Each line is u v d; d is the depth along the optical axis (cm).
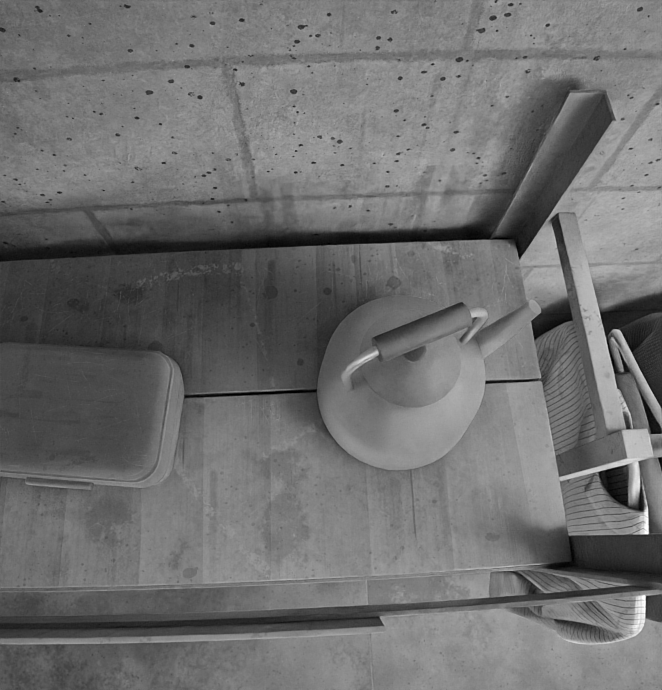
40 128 50.0
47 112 48.2
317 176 59.5
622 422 58.7
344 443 56.5
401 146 55.4
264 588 194.2
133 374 54.3
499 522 56.4
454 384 48.7
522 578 106.1
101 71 44.3
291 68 45.3
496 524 56.4
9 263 67.0
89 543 55.6
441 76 46.8
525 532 56.1
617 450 55.6
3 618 38.0
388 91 48.2
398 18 41.1
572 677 183.5
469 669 184.9
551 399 90.0
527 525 56.3
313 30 41.8
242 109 49.5
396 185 61.7
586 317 63.0
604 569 49.4
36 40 40.9
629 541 45.0
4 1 37.5
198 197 62.0
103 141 52.3
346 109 50.1
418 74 46.5
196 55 43.5
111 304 65.0
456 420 50.7
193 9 39.5
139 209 63.5
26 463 51.2
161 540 55.8
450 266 66.8
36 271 66.6
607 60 45.4
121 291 65.6
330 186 61.3
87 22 39.8
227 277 66.3
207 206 63.7
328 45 43.3
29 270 66.7
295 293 65.5
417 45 43.6
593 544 51.5
